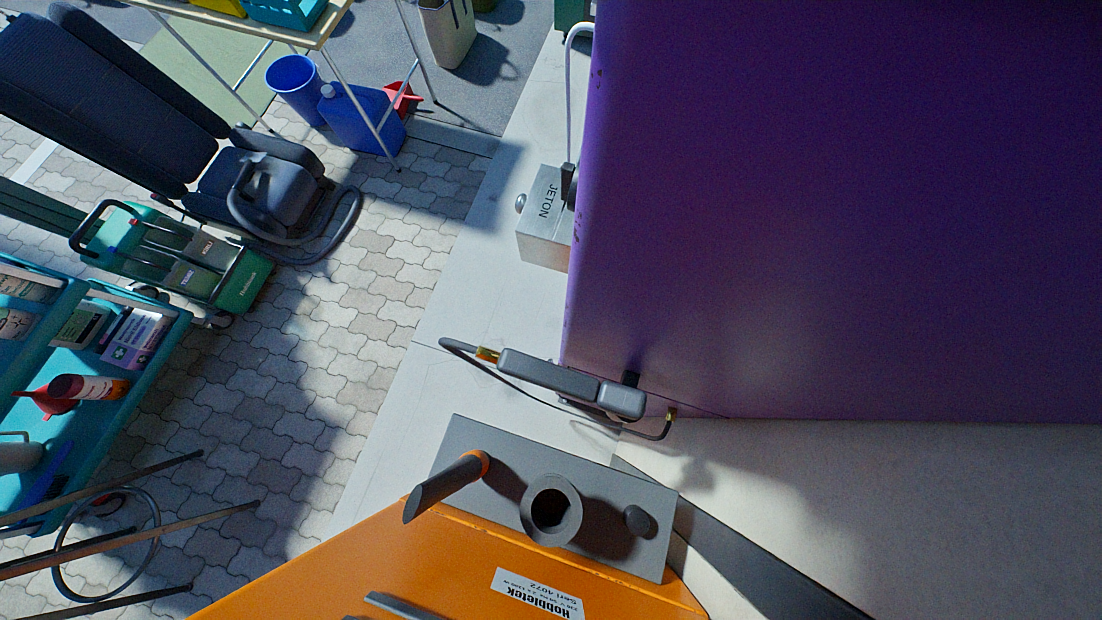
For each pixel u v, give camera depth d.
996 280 0.107
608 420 1.457
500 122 1.917
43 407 1.264
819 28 0.064
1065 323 0.115
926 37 0.061
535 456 0.543
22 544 1.349
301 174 1.581
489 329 1.577
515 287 1.634
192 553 1.333
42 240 1.736
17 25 1.092
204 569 1.318
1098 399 0.152
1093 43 0.055
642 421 1.103
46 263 1.699
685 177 0.108
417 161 1.848
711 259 0.146
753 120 0.084
